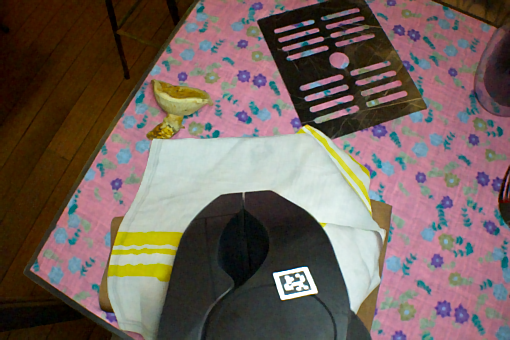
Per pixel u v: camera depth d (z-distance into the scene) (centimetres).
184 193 29.7
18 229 123.7
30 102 140.4
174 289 12.1
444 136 31.3
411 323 26.6
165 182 30.8
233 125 32.7
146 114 33.5
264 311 11.0
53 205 125.9
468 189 29.6
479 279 27.2
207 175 30.6
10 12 157.9
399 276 27.8
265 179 29.3
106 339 110.6
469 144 30.9
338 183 27.3
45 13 155.7
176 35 36.3
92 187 31.6
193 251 13.8
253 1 37.2
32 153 133.0
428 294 27.2
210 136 32.4
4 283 117.7
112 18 108.7
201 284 12.2
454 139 31.1
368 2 36.4
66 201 31.4
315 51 34.7
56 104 139.2
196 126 32.8
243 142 31.0
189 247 14.1
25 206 126.3
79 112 137.3
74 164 130.5
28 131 136.2
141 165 32.0
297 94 32.8
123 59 128.6
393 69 33.2
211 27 36.3
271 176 29.3
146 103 33.9
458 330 26.1
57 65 145.4
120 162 32.2
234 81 34.1
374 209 29.1
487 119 31.6
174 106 28.9
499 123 31.4
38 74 144.6
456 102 32.3
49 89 141.8
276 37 34.9
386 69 33.2
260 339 10.1
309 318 10.6
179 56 35.4
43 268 29.5
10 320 48.8
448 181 30.0
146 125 33.2
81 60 145.3
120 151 32.5
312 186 27.4
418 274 27.8
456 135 31.2
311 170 27.8
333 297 11.2
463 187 29.7
